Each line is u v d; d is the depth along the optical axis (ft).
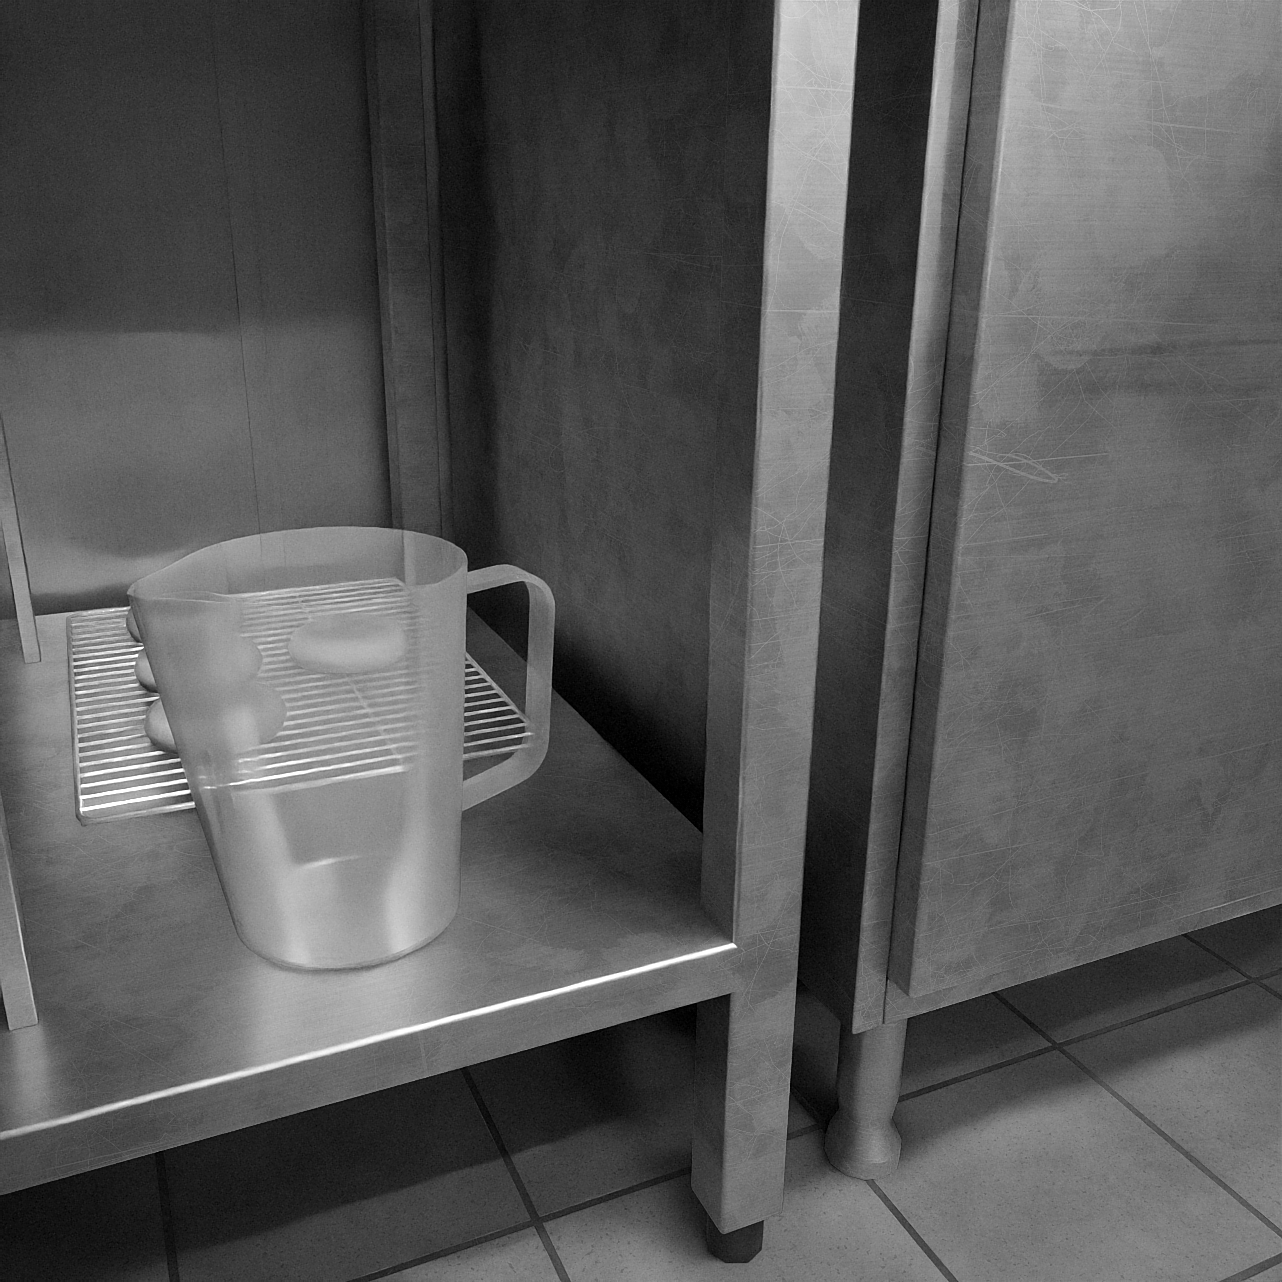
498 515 3.647
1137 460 1.925
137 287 3.516
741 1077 2.126
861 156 1.809
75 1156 1.647
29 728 2.809
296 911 2.103
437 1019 1.832
